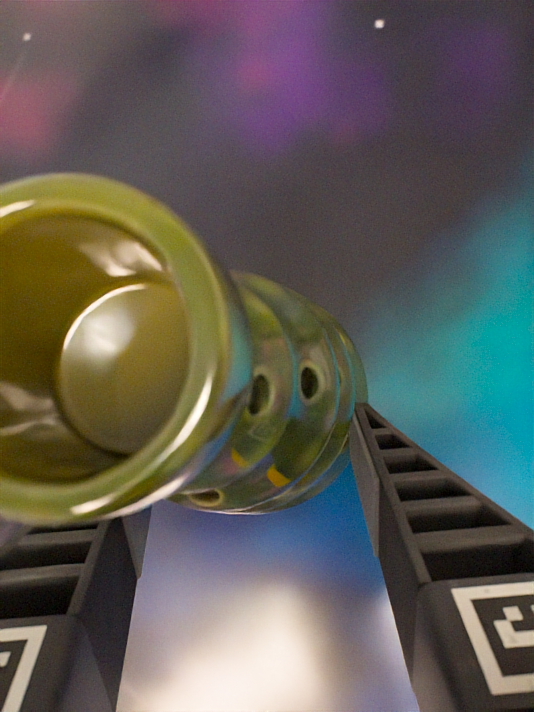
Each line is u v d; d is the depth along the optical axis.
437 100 0.201
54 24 0.220
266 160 0.206
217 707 0.189
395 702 0.184
